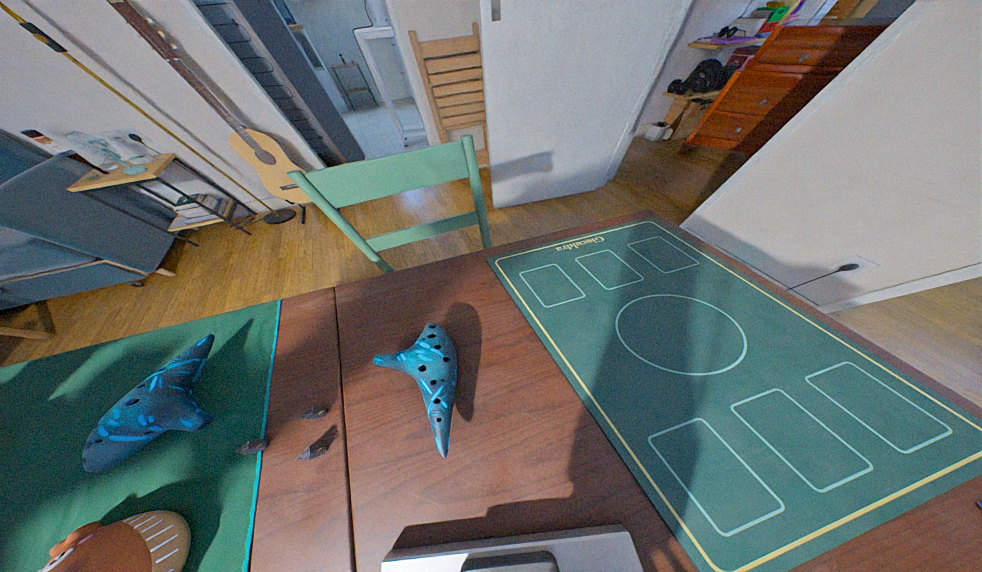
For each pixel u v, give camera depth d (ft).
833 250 2.729
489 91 3.276
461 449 0.683
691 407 0.702
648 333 0.855
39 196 3.514
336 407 0.778
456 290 1.050
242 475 0.677
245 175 5.217
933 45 1.800
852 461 0.604
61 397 0.860
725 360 0.779
